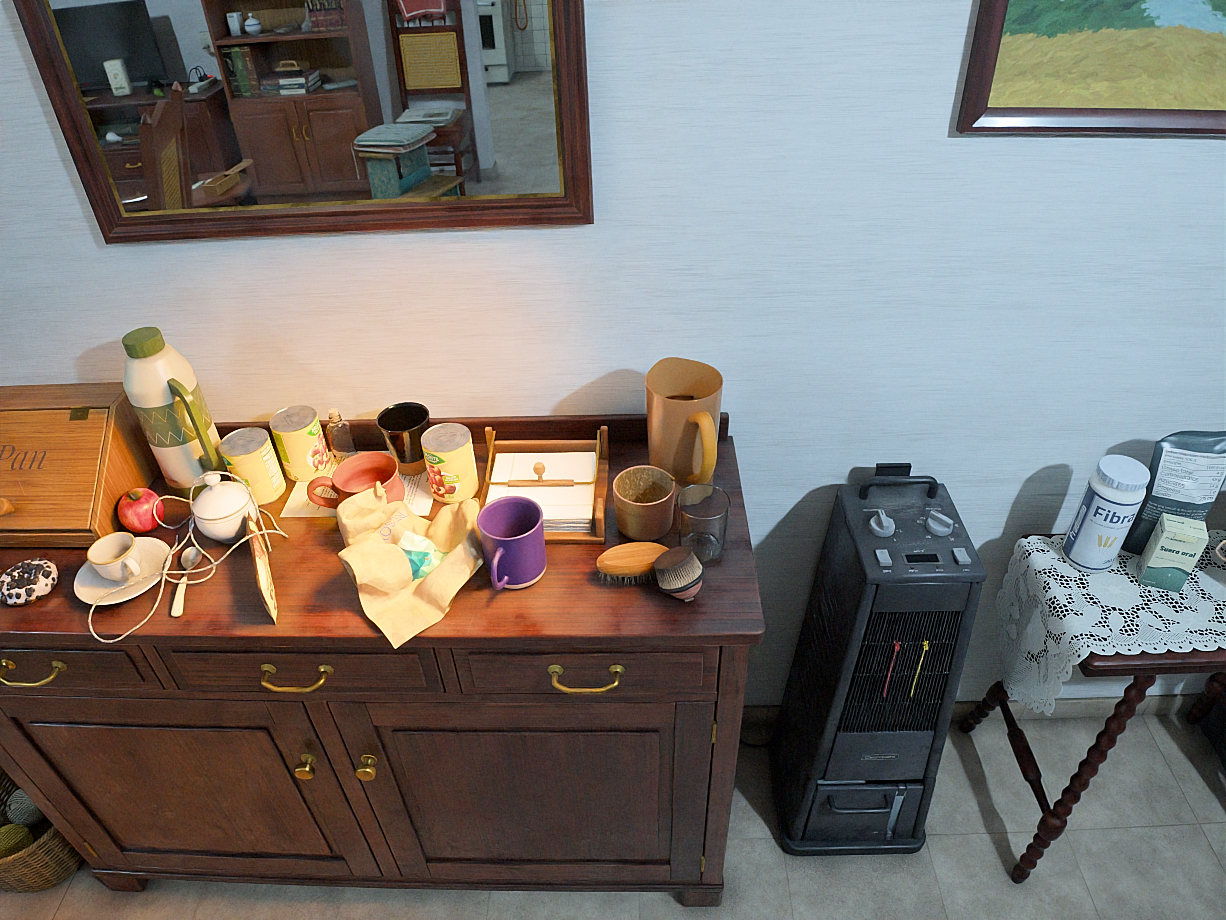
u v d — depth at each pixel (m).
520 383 1.350
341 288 1.249
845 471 1.449
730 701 1.166
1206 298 1.223
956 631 1.287
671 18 1.009
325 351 1.319
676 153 1.114
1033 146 1.092
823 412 1.373
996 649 1.743
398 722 1.215
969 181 1.126
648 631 1.050
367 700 1.184
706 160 1.119
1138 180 1.115
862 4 0.992
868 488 1.345
